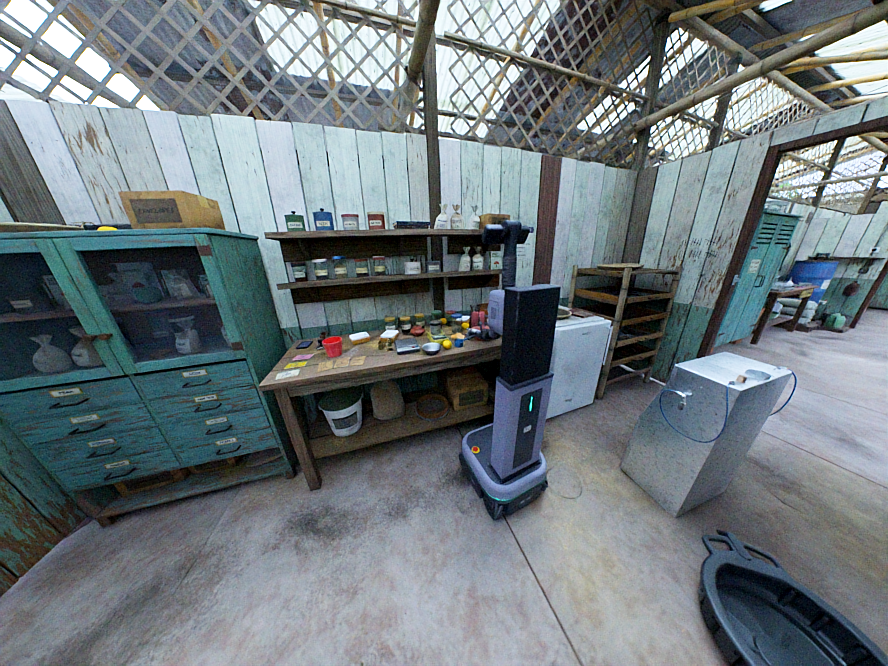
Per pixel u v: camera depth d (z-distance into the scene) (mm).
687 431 1004
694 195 1749
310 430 1764
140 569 926
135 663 692
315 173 1317
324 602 843
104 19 902
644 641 723
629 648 711
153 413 1010
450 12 1308
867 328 3504
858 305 3434
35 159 935
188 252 1195
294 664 699
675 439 1055
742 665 628
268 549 1009
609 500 1185
